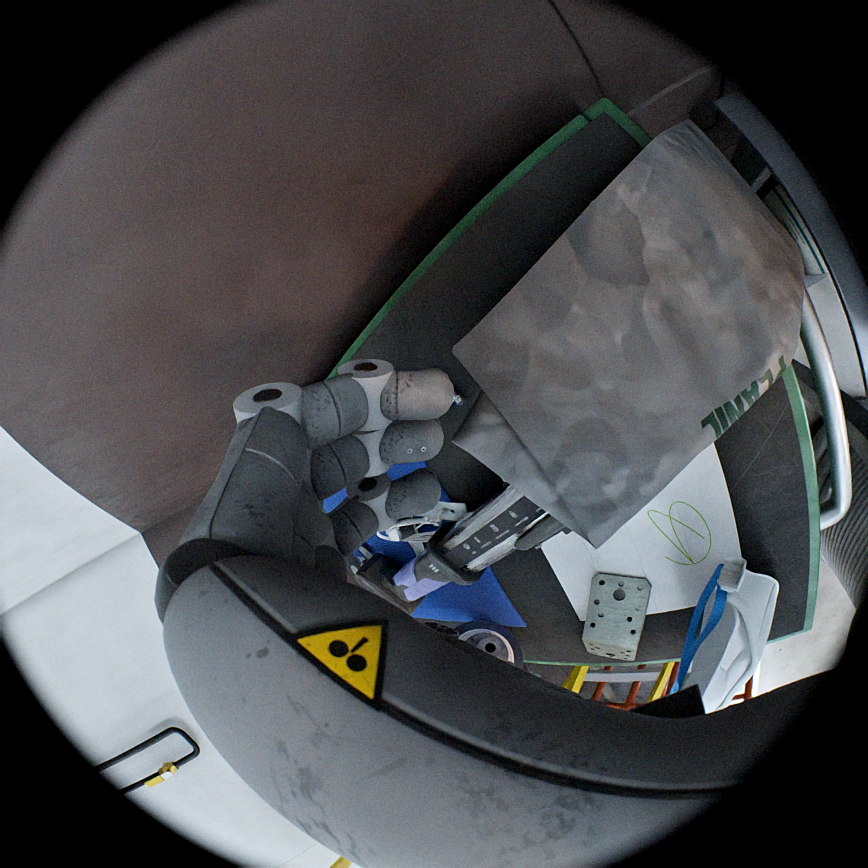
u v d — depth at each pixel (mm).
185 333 226
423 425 158
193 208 128
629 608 218
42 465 177
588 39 89
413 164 197
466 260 221
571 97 159
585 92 153
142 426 293
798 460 113
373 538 456
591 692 1506
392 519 174
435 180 228
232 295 227
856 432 174
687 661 145
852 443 192
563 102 165
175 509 716
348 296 351
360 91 112
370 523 161
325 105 112
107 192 75
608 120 115
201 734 504
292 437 96
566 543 256
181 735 443
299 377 492
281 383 118
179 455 443
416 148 180
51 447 176
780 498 127
